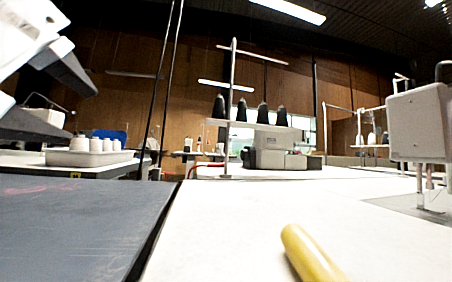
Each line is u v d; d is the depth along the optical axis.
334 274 0.073
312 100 5.597
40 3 0.094
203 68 4.527
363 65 6.782
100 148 0.539
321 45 5.660
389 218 0.193
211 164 0.685
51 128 0.101
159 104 4.070
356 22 4.950
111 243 0.140
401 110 0.239
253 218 0.188
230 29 4.589
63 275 0.095
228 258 0.113
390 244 0.131
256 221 0.180
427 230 0.153
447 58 6.073
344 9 4.451
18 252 0.105
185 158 2.441
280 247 0.130
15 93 2.793
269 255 0.119
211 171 0.573
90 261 0.113
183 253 0.115
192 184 0.348
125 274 0.107
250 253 0.120
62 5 3.321
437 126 0.192
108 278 0.100
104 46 3.806
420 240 0.134
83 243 0.133
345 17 4.773
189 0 3.935
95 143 0.521
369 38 5.836
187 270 0.098
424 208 0.218
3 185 0.244
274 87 5.171
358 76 6.566
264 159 0.728
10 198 0.198
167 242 0.127
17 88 2.820
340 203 0.259
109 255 0.124
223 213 0.199
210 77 4.560
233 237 0.143
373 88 6.814
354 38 5.830
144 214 0.213
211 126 4.412
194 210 0.202
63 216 0.176
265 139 0.741
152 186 0.366
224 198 0.262
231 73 0.509
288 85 5.351
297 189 0.357
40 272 0.092
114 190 0.307
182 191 0.287
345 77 6.287
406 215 0.201
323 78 5.886
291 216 0.199
